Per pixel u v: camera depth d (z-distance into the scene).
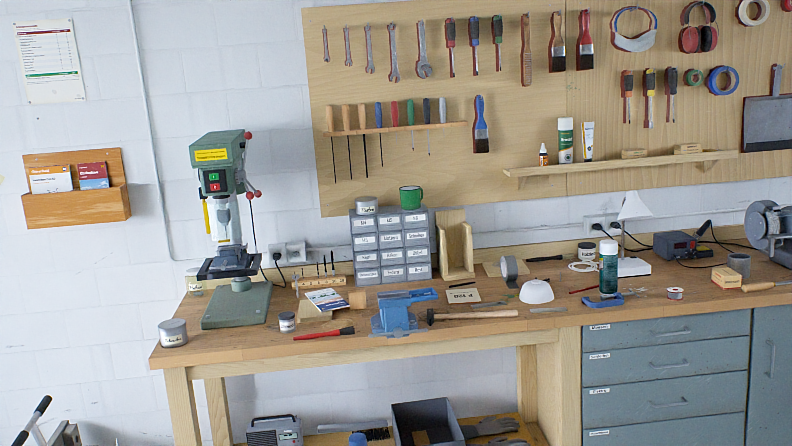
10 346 2.816
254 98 2.675
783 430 2.513
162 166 2.702
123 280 2.795
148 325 2.850
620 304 2.351
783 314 2.399
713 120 2.846
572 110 2.779
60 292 2.782
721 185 2.945
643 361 2.390
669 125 2.833
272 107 2.690
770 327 2.406
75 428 2.839
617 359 2.379
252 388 2.960
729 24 2.757
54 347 2.835
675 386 2.426
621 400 2.419
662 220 2.956
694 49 2.696
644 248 2.935
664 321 2.361
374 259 2.691
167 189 2.726
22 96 2.592
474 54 2.689
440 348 2.327
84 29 2.557
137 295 2.815
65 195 2.606
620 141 2.829
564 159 2.746
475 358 3.028
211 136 2.475
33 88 2.585
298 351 2.233
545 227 2.897
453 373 3.034
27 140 2.633
